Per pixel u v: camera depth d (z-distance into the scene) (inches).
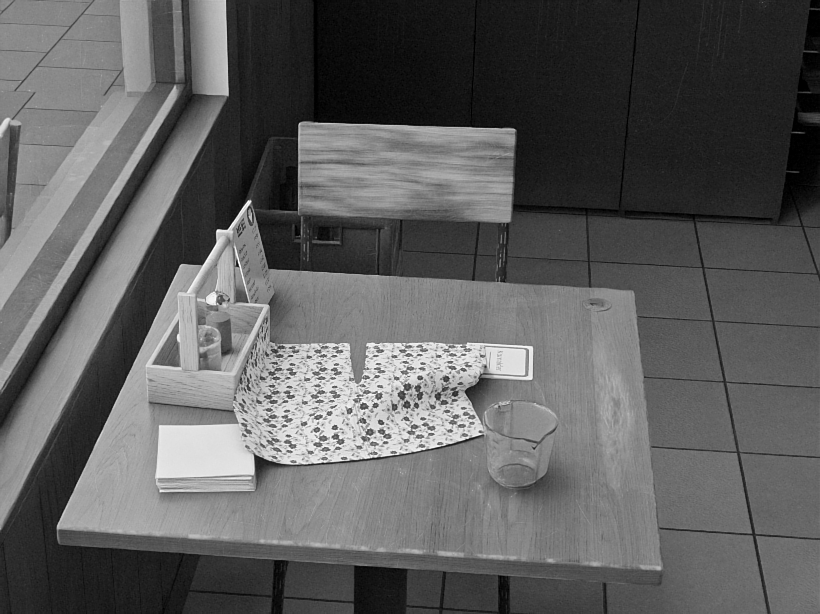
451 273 163.02
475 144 109.06
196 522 73.16
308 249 112.06
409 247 168.27
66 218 97.17
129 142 108.32
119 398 82.74
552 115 170.86
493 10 166.09
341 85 171.30
